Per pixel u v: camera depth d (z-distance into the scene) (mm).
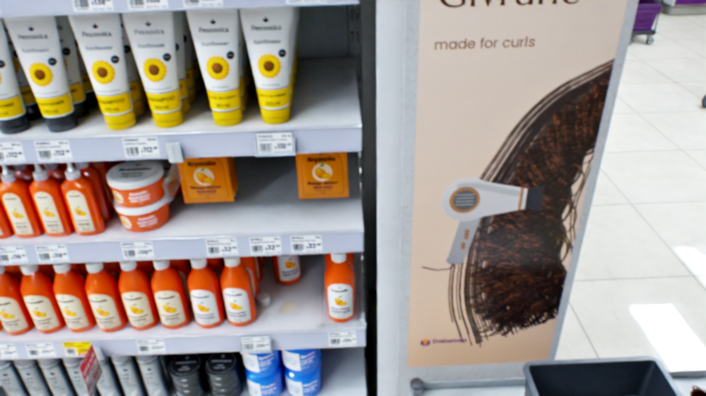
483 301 1100
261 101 959
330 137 964
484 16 809
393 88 882
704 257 2511
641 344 2074
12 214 1051
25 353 1212
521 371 1211
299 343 1219
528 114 893
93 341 1204
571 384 1089
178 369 1316
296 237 1075
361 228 1082
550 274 1069
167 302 1179
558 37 829
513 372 1212
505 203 981
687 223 2746
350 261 1241
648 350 2047
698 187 3041
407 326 1130
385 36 839
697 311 2215
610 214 2834
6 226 1073
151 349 1216
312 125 968
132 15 895
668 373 1033
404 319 1119
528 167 944
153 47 910
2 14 836
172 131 958
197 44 913
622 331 2134
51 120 958
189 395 1335
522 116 894
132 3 835
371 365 2024
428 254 1034
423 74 853
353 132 962
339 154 1080
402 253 1032
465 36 824
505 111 889
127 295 1167
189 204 1176
